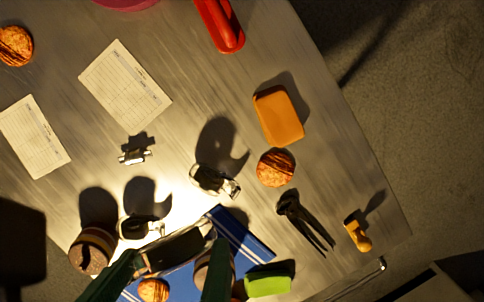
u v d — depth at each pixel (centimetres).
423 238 178.6
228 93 53.2
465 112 153.6
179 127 54.4
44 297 172.2
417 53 141.5
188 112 53.7
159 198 58.5
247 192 59.4
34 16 46.1
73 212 58.1
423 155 159.6
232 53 51.1
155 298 64.2
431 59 142.9
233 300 64.9
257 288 64.2
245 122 55.0
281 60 52.0
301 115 55.4
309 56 52.2
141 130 54.0
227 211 60.3
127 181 56.9
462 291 155.2
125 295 65.4
